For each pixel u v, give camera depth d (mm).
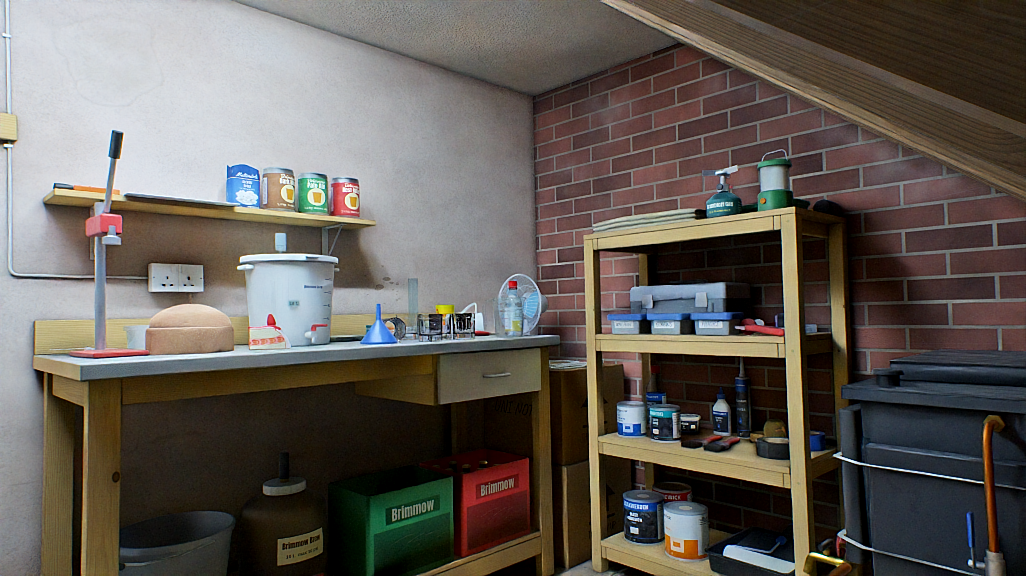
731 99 2454
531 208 3185
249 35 2251
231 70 2203
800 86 1054
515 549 2263
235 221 2190
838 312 2128
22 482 1781
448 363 2063
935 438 1290
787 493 2290
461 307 2853
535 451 2379
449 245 2819
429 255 2742
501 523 2225
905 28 237
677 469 2609
